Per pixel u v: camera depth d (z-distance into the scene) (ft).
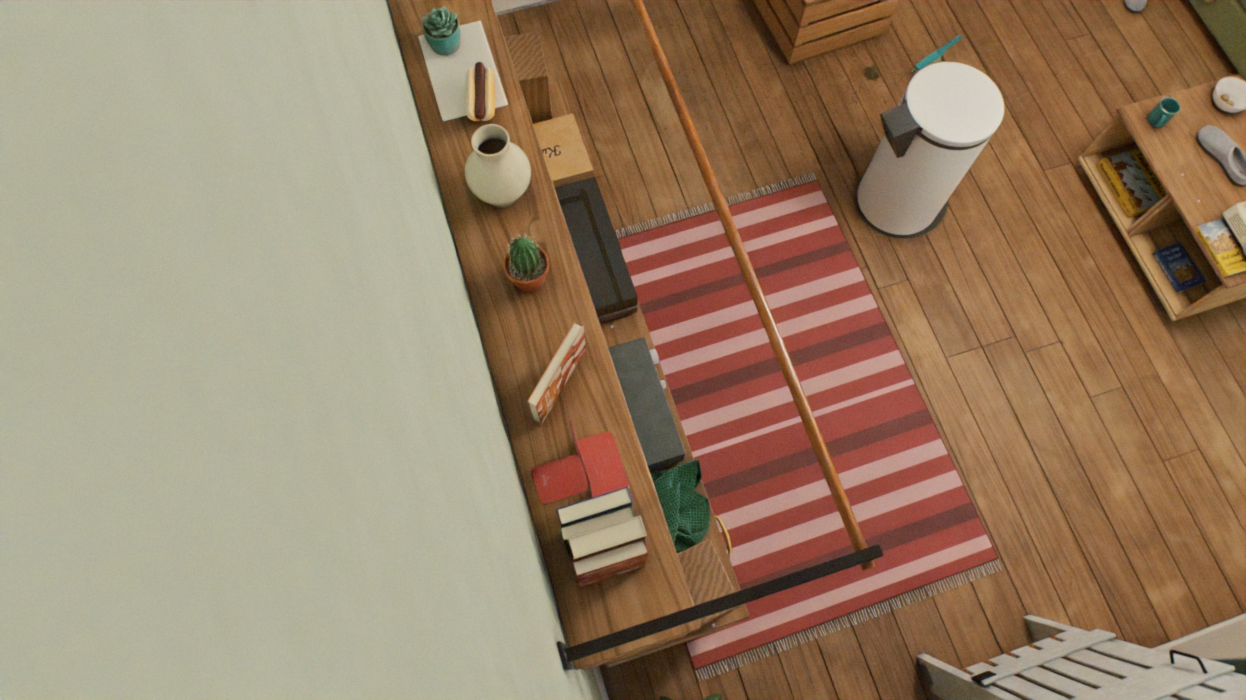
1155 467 10.695
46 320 0.432
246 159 0.932
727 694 9.731
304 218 1.151
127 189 0.584
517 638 2.319
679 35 12.990
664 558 5.174
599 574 4.785
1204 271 11.315
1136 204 11.476
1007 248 11.763
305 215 1.163
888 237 11.808
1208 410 10.964
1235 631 9.217
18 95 0.469
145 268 0.576
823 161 12.226
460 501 1.959
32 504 0.376
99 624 0.400
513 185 5.682
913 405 10.937
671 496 7.611
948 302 11.469
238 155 0.904
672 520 7.549
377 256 1.778
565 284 5.806
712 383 11.019
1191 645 9.314
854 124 12.453
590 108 12.510
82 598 0.393
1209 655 8.488
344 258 1.373
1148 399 11.011
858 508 10.469
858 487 10.560
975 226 11.878
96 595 0.405
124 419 0.485
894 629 9.993
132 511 0.463
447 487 1.805
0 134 0.439
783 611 10.037
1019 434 10.833
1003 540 10.364
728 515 10.427
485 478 2.830
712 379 11.038
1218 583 10.199
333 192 1.455
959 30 13.077
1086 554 10.311
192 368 0.607
